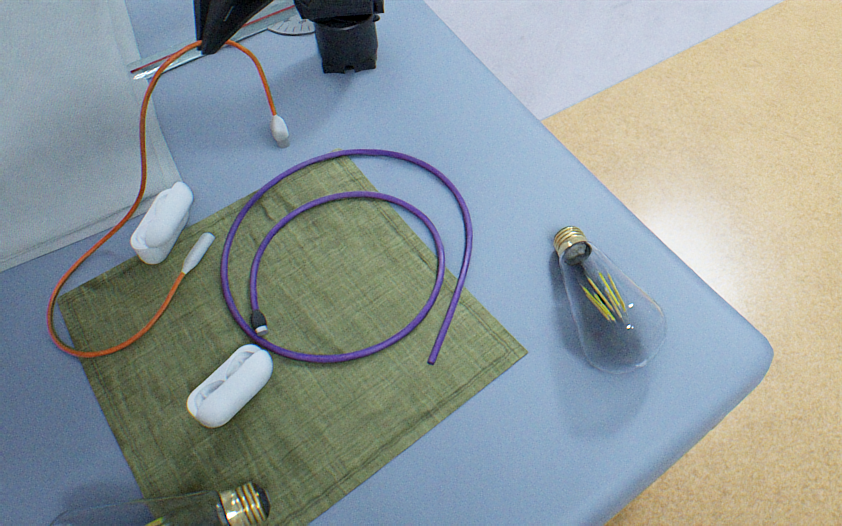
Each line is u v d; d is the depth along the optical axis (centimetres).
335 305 45.4
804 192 130.6
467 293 48.6
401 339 44.5
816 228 123.7
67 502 29.4
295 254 48.0
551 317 48.5
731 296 109.1
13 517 27.4
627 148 132.7
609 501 38.8
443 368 43.5
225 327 41.8
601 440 41.5
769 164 135.4
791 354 101.8
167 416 35.7
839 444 90.3
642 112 141.6
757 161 135.5
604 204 58.1
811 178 134.0
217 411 33.5
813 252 119.1
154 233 41.7
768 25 175.0
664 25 167.6
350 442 37.8
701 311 51.1
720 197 126.4
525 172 59.4
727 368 47.4
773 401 94.8
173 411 36.1
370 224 51.7
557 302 49.6
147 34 63.5
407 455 38.1
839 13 185.4
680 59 157.9
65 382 35.1
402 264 49.5
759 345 49.4
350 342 43.4
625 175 127.0
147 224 43.8
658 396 44.8
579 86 144.8
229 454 35.1
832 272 116.0
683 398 44.9
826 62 166.2
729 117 144.7
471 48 148.5
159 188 49.1
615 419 42.9
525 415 42.0
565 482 38.8
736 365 47.7
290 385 39.8
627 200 122.2
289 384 39.9
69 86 54.7
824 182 133.6
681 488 82.3
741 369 47.7
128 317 40.2
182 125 55.3
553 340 47.0
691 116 143.1
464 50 71.4
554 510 37.2
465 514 35.9
